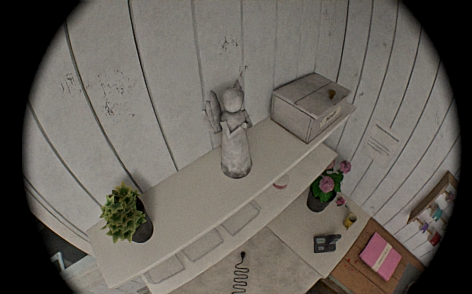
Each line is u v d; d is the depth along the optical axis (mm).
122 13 262
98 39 261
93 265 618
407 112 765
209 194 571
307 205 1421
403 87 721
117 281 370
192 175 618
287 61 682
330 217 1349
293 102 643
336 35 797
